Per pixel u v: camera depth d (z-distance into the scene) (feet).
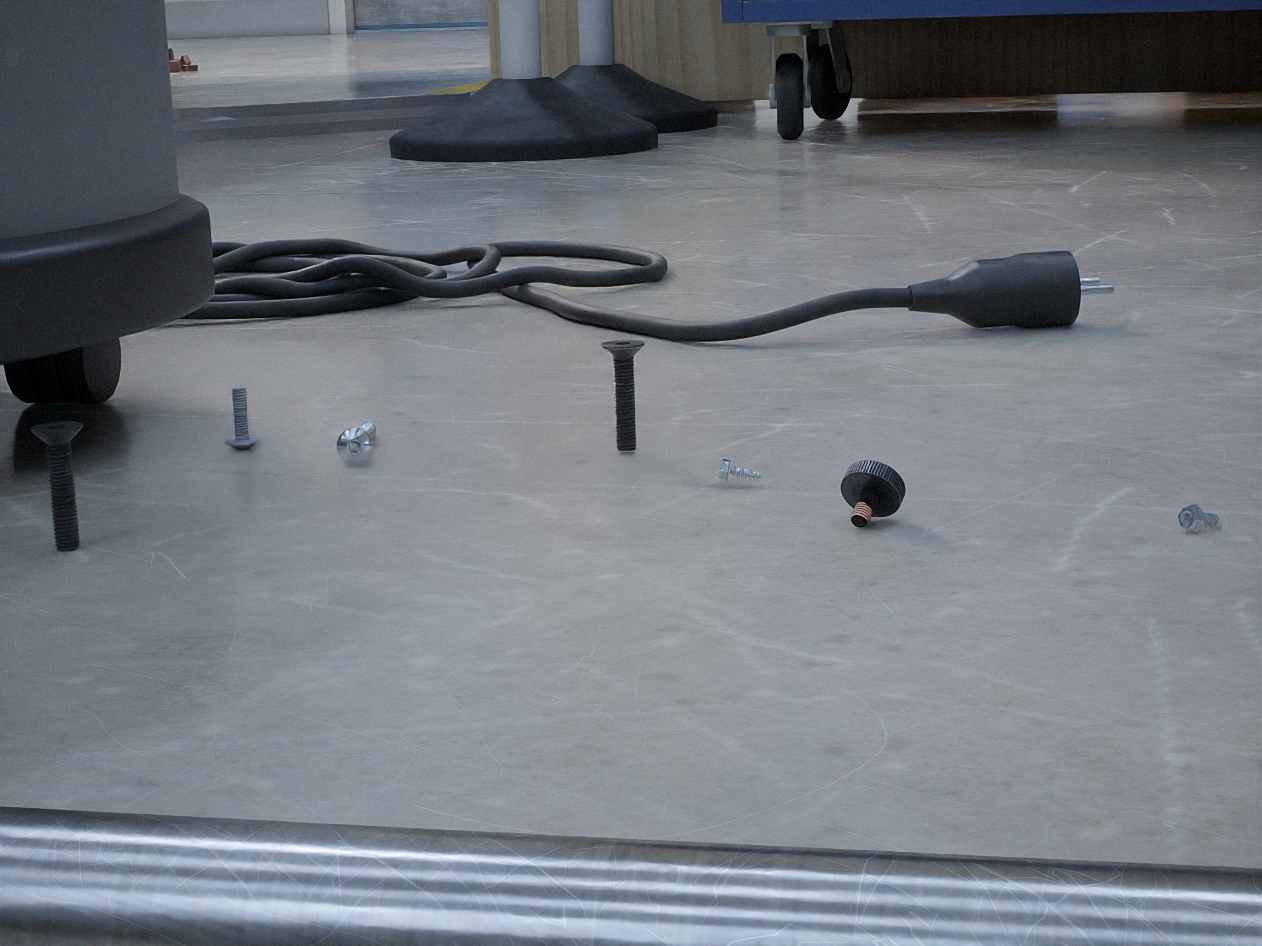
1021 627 1.867
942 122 8.147
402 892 1.098
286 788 1.545
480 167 6.790
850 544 2.158
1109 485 2.367
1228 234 4.522
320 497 2.432
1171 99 9.128
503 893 1.090
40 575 2.140
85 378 2.973
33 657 1.873
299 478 2.530
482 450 2.650
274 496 2.444
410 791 1.532
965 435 2.646
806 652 1.818
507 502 2.380
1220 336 3.288
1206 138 7.030
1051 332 3.373
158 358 3.404
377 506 2.381
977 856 1.092
